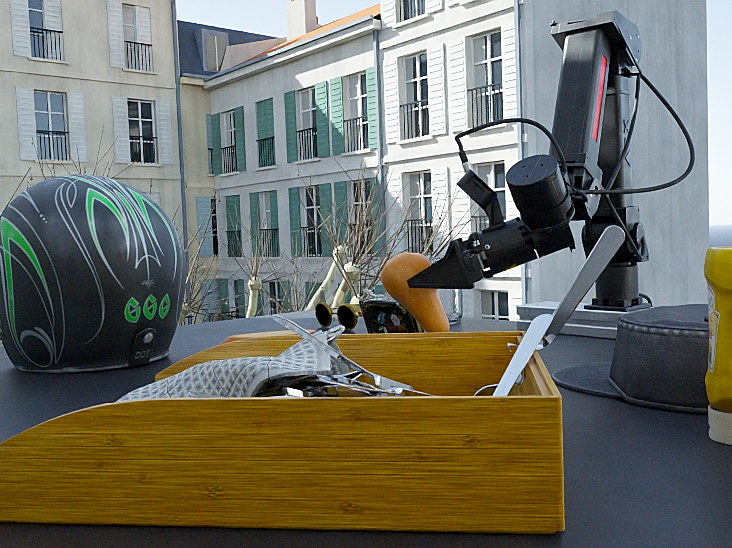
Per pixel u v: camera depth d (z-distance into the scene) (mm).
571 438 569
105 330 920
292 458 406
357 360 647
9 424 683
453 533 399
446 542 388
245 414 408
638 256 994
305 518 407
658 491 449
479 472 391
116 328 926
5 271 920
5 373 961
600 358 904
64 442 425
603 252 525
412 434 395
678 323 647
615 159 1021
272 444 407
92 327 913
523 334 611
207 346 1135
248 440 409
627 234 966
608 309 1057
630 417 624
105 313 913
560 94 955
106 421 420
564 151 925
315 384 567
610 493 449
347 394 489
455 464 393
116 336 930
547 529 388
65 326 908
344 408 399
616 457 518
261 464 408
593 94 931
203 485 414
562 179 843
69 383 875
